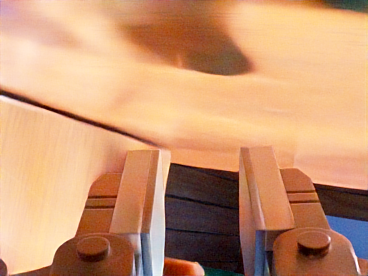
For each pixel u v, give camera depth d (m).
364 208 2.282
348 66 0.100
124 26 0.101
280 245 0.091
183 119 0.200
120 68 0.136
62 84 0.173
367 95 0.117
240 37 0.095
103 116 0.232
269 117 0.165
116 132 0.267
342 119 0.148
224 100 0.152
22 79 0.176
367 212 2.273
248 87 0.132
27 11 0.101
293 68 0.108
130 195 0.110
